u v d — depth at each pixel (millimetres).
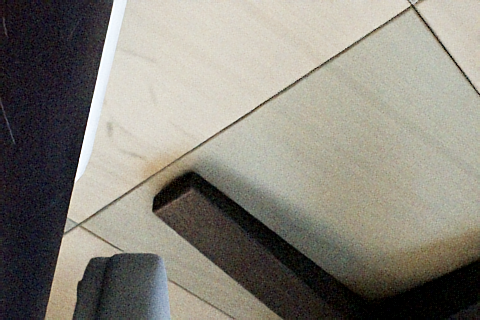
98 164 464
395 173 478
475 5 378
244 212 491
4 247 120
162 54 397
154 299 84
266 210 504
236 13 378
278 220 513
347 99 426
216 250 491
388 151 461
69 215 503
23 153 103
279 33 389
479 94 428
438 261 558
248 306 601
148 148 454
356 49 398
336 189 489
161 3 372
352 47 397
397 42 395
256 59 402
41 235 124
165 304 89
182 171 471
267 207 502
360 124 442
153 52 396
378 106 431
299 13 379
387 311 585
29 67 91
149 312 82
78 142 117
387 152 462
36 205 114
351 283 578
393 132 448
